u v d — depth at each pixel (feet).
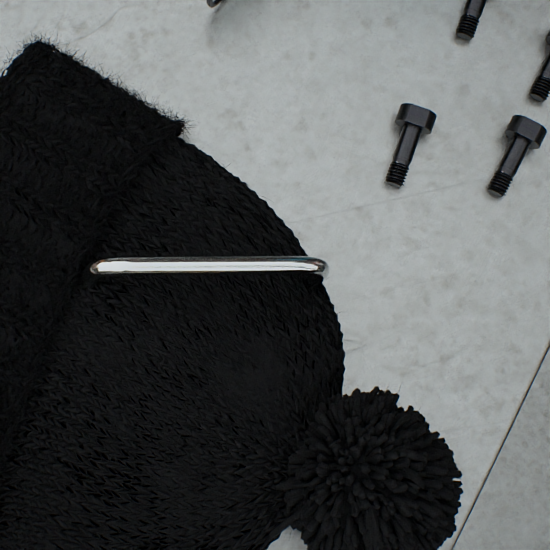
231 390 1.770
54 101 1.852
